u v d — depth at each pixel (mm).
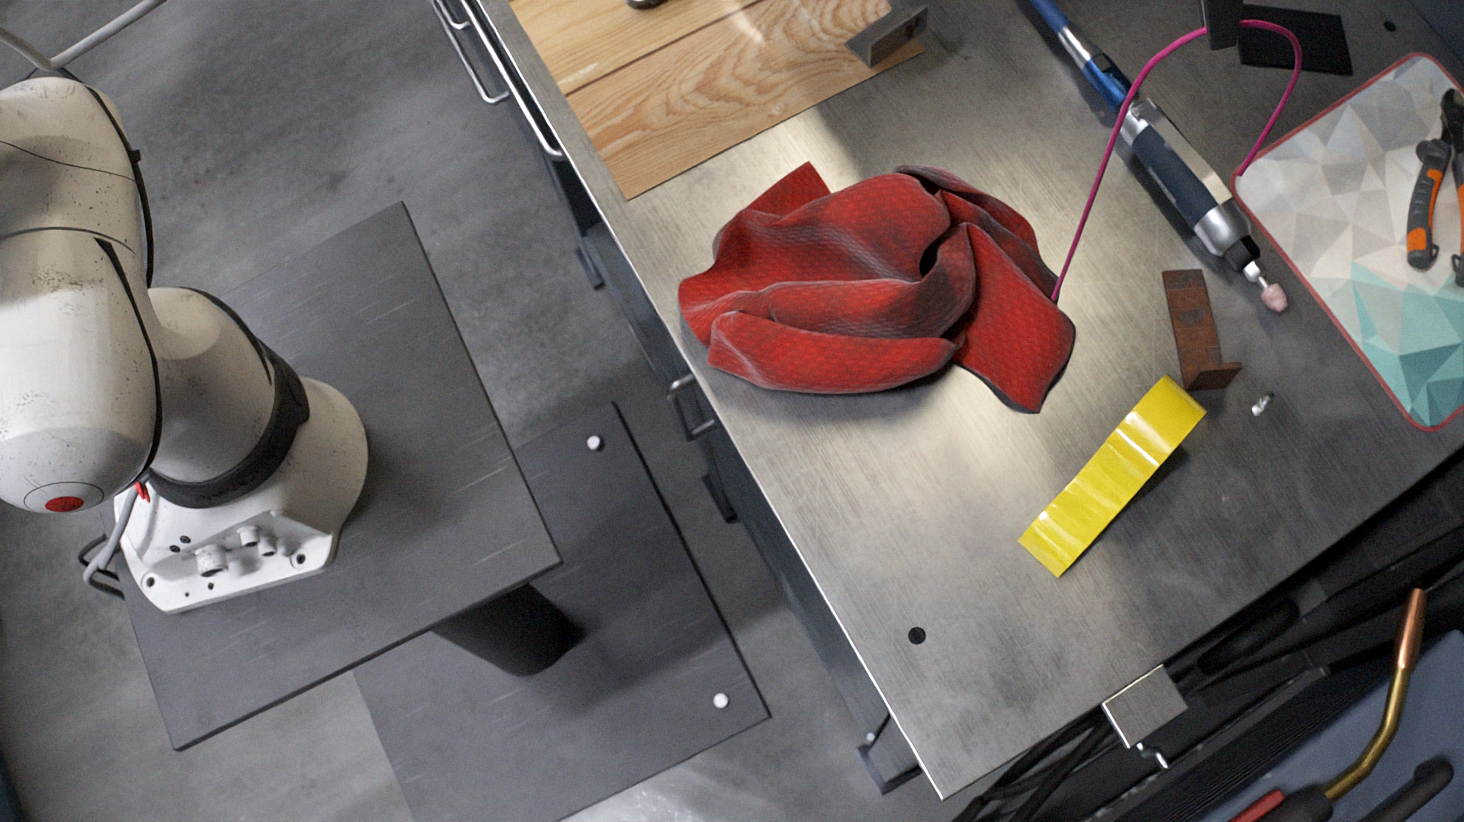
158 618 877
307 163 1995
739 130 896
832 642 1234
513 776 1615
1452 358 789
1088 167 864
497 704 1651
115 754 1677
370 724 1667
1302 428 784
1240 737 1056
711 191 882
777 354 784
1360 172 844
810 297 782
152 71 2108
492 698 1654
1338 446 777
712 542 1717
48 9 2204
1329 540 757
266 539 850
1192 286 821
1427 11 882
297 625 867
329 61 2067
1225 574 757
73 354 537
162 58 2116
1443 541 1123
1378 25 890
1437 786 726
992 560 775
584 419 1782
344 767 1648
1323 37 884
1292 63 878
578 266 1881
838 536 789
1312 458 777
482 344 1850
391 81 2037
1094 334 820
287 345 945
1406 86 867
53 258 550
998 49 905
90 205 574
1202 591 754
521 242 1904
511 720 1642
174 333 647
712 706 1627
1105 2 913
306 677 853
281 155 2007
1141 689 737
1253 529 765
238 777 1653
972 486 792
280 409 777
